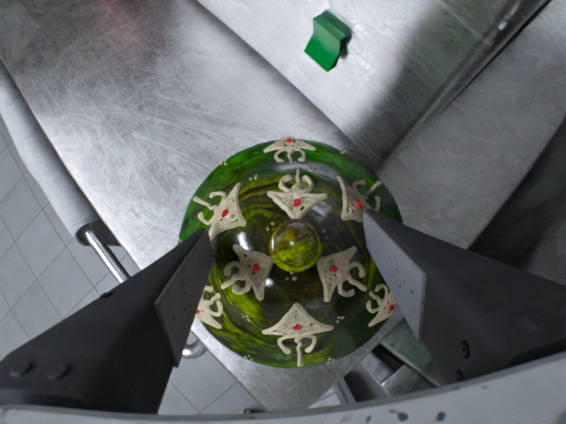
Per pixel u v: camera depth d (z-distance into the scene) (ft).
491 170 0.954
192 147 0.967
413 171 0.953
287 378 0.870
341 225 0.471
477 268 0.256
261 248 0.459
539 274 0.678
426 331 0.277
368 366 1.079
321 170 0.534
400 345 1.010
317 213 0.468
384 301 0.539
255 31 0.847
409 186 0.947
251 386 0.867
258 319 0.483
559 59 1.021
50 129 0.983
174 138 0.972
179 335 0.312
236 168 0.575
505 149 0.964
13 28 1.056
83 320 0.242
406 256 0.311
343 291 0.465
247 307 0.479
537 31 1.039
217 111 0.983
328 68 0.646
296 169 0.521
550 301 0.188
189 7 1.045
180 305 0.328
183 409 3.587
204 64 1.008
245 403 3.602
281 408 0.857
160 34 1.029
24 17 1.063
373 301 0.530
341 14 0.533
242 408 3.593
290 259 0.399
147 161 0.962
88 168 0.961
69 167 0.962
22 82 1.015
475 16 0.333
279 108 0.983
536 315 0.176
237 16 0.856
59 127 0.983
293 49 0.768
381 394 3.606
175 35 1.027
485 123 0.977
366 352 0.881
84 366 0.185
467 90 0.994
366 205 0.520
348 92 0.724
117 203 0.944
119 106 0.990
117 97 0.995
